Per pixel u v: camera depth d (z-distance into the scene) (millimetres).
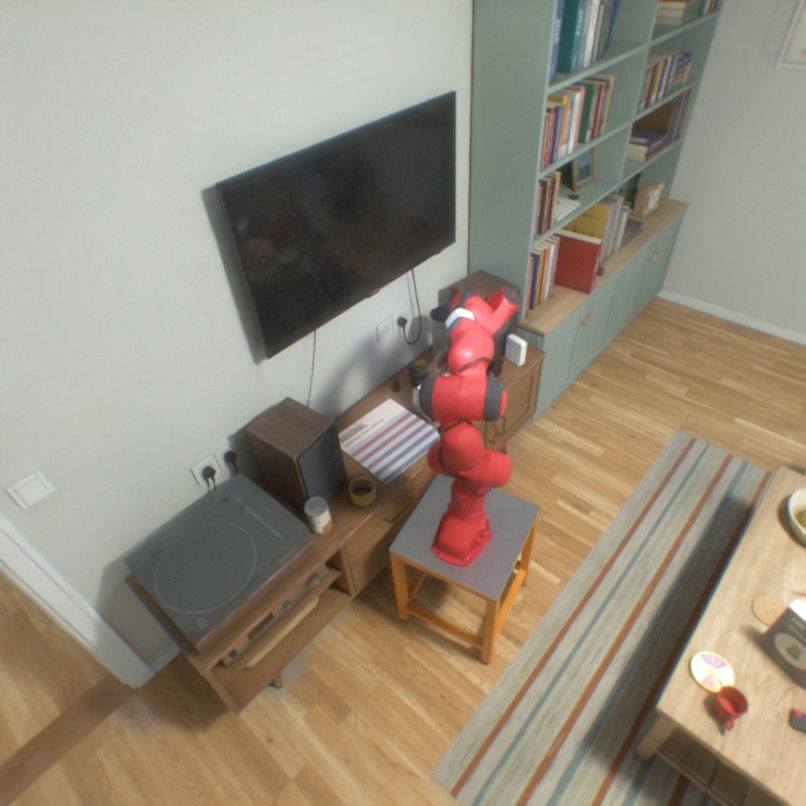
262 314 1644
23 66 1047
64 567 1591
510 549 1799
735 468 2633
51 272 1233
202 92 1311
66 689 2064
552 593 2233
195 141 1349
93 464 1519
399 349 2408
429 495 1976
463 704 1950
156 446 1653
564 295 2620
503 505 1926
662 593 2201
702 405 2960
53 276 1239
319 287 1773
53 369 1327
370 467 2005
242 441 1921
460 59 1920
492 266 2423
